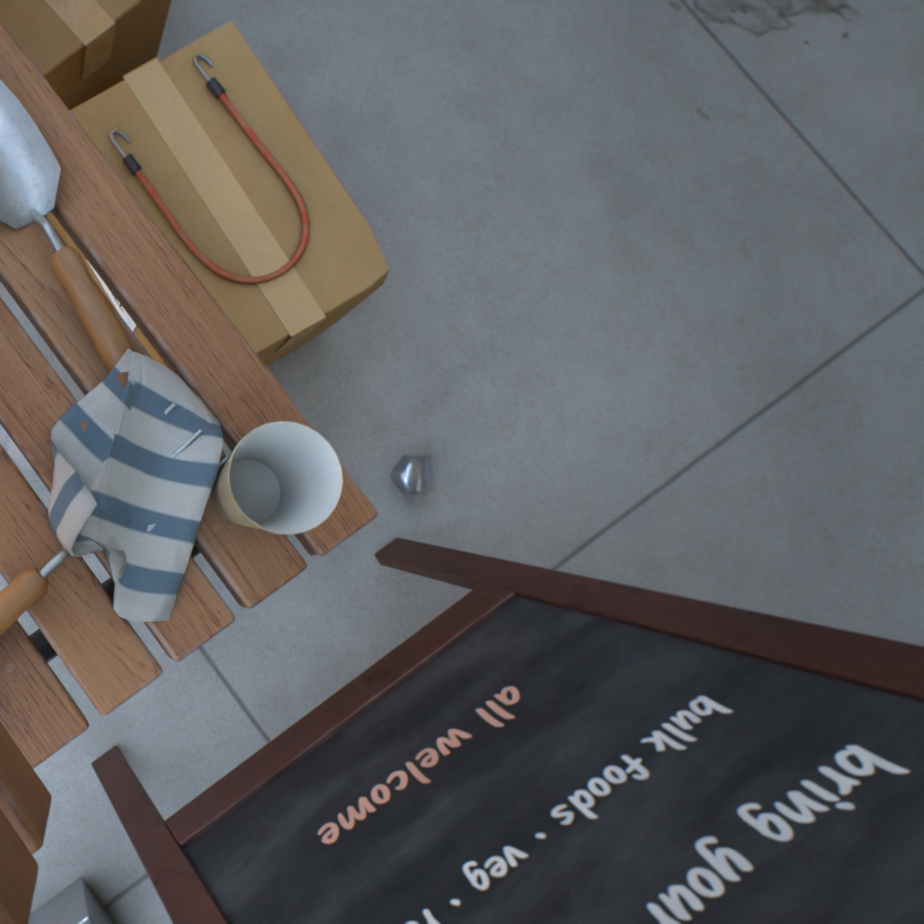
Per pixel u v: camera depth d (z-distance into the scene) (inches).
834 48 44.87
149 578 23.21
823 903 16.48
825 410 42.48
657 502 41.94
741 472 42.11
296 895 25.11
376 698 31.04
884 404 42.51
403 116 44.49
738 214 43.76
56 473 23.07
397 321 43.13
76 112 35.35
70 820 40.18
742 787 19.58
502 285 43.34
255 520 23.57
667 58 44.84
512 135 44.34
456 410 42.55
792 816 18.29
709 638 23.78
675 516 41.85
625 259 43.49
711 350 42.88
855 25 45.03
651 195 43.90
